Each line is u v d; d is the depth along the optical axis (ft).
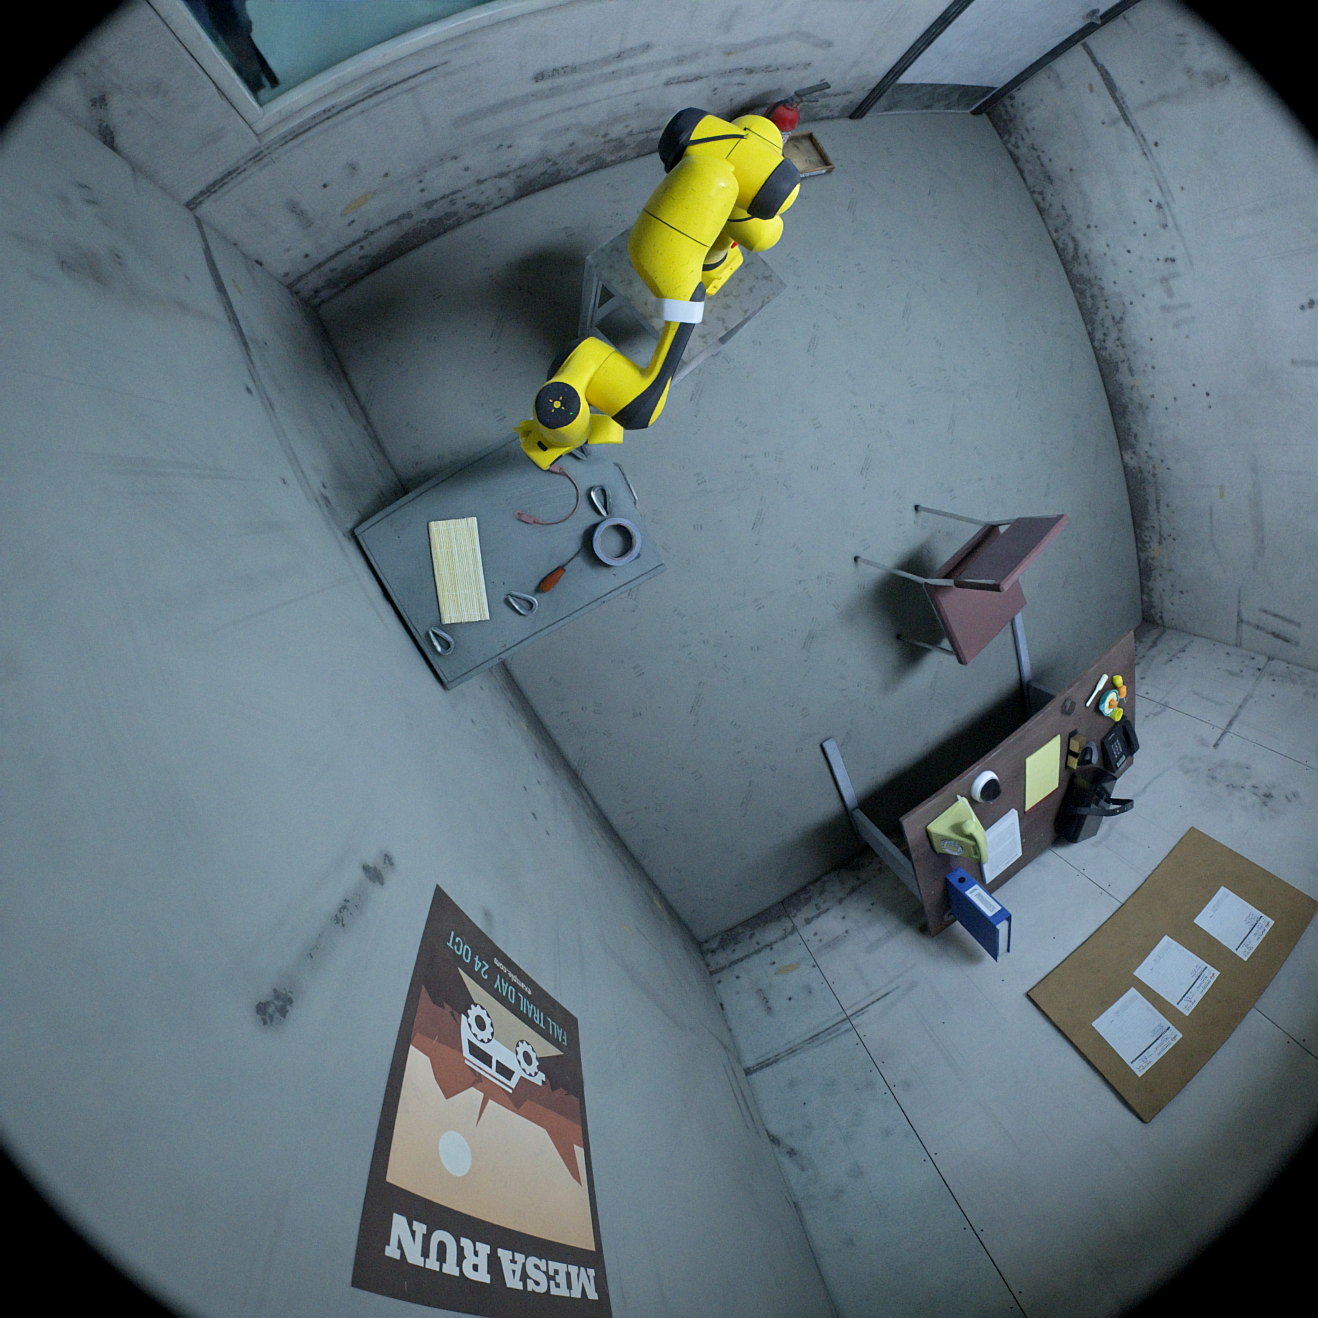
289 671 2.137
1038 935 5.072
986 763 5.182
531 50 2.566
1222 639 6.528
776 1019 6.092
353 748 2.379
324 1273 0.533
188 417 1.928
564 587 3.912
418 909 2.146
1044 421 6.913
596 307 4.582
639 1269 1.399
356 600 3.215
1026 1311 1.363
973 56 3.579
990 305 6.256
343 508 3.642
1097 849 5.519
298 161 2.547
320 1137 0.891
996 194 5.760
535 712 6.553
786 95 4.324
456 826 3.006
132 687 1.171
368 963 1.615
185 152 1.720
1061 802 5.767
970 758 8.222
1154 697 6.888
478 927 2.538
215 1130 0.639
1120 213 4.560
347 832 1.981
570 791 6.119
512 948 2.732
